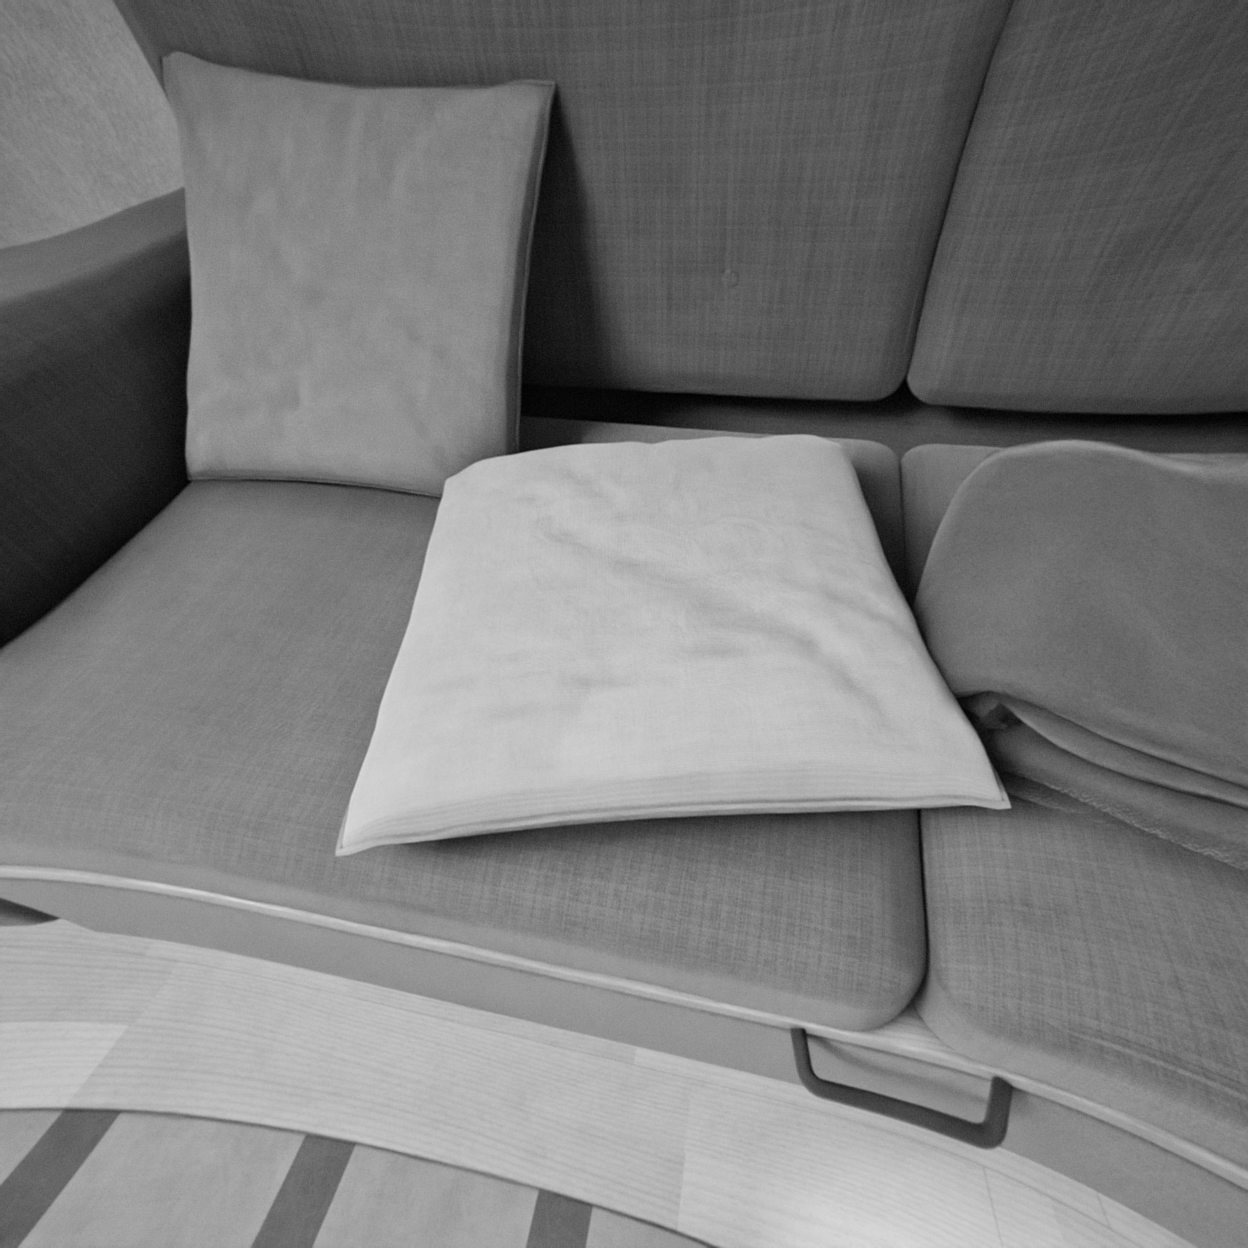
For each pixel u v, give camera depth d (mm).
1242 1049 411
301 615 673
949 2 622
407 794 438
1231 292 704
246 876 526
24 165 1128
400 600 685
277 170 730
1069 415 878
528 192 701
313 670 626
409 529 750
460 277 698
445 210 695
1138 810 459
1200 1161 486
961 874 476
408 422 707
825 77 653
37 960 923
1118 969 426
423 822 445
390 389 710
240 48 755
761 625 482
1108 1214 710
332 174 715
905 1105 499
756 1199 710
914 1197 708
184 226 877
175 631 665
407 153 702
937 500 729
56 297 748
